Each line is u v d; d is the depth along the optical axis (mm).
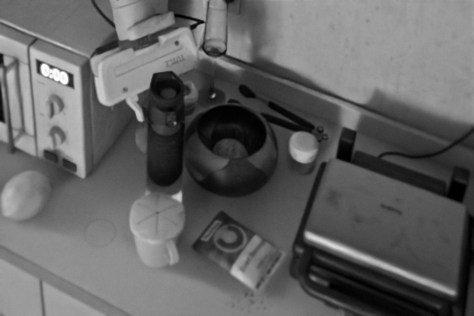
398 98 1517
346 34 1506
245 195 1376
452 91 1453
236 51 1657
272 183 1433
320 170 1342
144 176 1423
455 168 1333
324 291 1137
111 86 1223
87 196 1373
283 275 1265
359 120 1552
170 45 1290
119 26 1246
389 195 1272
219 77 1676
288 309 1212
